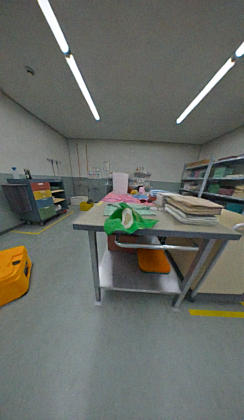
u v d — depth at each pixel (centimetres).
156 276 82.8
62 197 269.8
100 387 46.2
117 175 127.0
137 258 101.9
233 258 62.5
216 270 67.8
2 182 161.7
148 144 324.6
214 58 95.9
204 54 93.5
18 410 39.7
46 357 53.6
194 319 73.3
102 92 145.8
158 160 342.0
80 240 164.8
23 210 163.9
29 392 43.6
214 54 92.8
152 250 108.3
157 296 88.6
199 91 133.6
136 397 44.2
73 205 368.5
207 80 118.0
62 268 111.3
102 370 50.9
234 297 77.0
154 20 74.9
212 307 81.1
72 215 271.1
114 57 101.2
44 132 237.1
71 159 355.6
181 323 70.9
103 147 335.4
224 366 53.1
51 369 50.0
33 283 92.8
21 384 45.3
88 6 69.8
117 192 137.2
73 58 102.4
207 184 265.0
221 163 217.0
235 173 210.9
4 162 162.2
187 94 139.9
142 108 175.2
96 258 61.2
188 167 319.3
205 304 83.2
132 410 41.3
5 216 169.6
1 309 72.2
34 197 173.6
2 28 81.8
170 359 55.3
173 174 357.2
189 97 144.7
